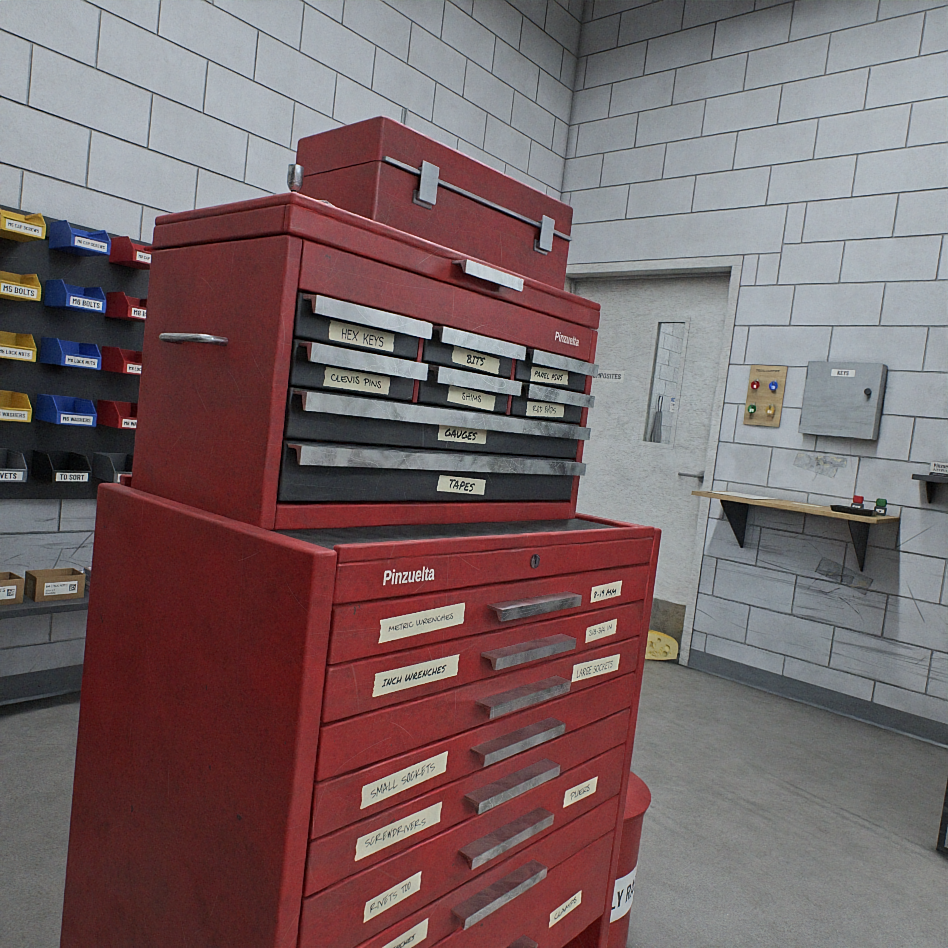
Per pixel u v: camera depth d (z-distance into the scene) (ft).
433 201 3.360
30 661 8.842
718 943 5.922
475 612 2.903
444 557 2.729
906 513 11.168
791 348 12.294
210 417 2.907
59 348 8.087
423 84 12.200
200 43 9.406
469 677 2.927
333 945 2.559
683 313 14.064
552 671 3.367
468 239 3.603
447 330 3.148
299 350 2.709
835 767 9.615
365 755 2.557
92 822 3.215
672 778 8.758
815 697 11.914
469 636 2.923
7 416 7.731
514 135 14.003
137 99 8.931
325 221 2.721
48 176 8.353
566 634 3.415
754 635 12.560
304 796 2.378
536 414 3.817
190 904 2.695
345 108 11.137
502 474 3.676
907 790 9.171
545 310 3.765
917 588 11.051
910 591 11.108
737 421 12.838
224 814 2.571
